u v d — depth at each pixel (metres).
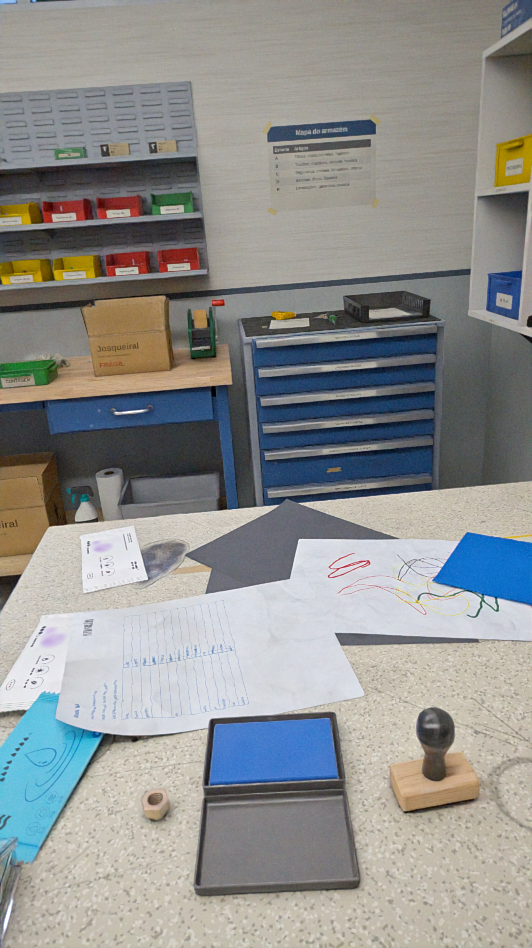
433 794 0.456
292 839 0.447
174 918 0.405
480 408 2.860
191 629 0.691
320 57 2.315
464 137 2.445
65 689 0.595
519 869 0.419
